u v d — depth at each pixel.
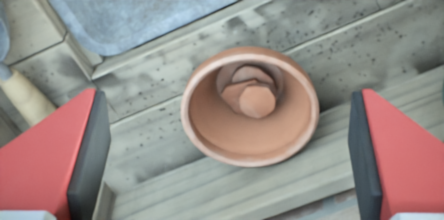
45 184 0.129
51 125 0.144
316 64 0.736
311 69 0.739
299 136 0.726
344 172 0.688
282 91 0.745
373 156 0.137
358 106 0.149
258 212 0.714
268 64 0.729
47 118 0.146
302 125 0.724
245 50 0.672
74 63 0.742
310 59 0.733
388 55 0.728
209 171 0.788
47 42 0.730
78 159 0.137
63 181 0.130
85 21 0.746
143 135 0.791
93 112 0.149
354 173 0.149
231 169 0.772
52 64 0.745
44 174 0.131
